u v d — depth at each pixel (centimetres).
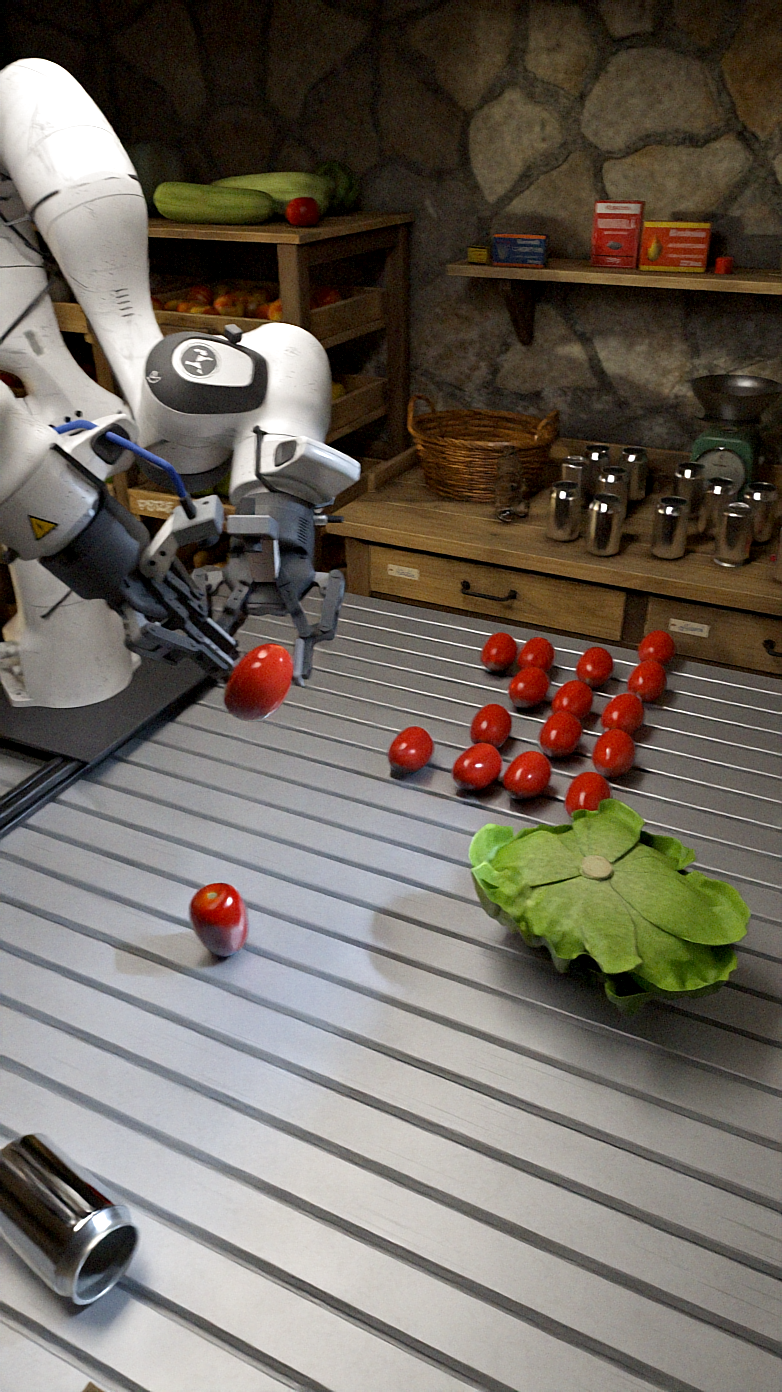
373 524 218.0
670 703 138.3
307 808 118.5
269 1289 70.1
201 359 89.2
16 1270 71.5
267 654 85.1
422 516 222.0
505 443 218.4
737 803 118.3
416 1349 67.7
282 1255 72.2
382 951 98.8
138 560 75.9
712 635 195.6
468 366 254.6
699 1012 91.1
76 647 129.7
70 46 266.0
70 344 303.3
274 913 103.7
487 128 227.0
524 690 133.7
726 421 211.7
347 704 139.1
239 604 88.3
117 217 94.4
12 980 95.4
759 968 95.6
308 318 213.0
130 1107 83.1
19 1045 88.8
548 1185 76.6
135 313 101.5
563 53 213.2
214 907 93.0
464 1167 78.0
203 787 122.4
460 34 220.9
